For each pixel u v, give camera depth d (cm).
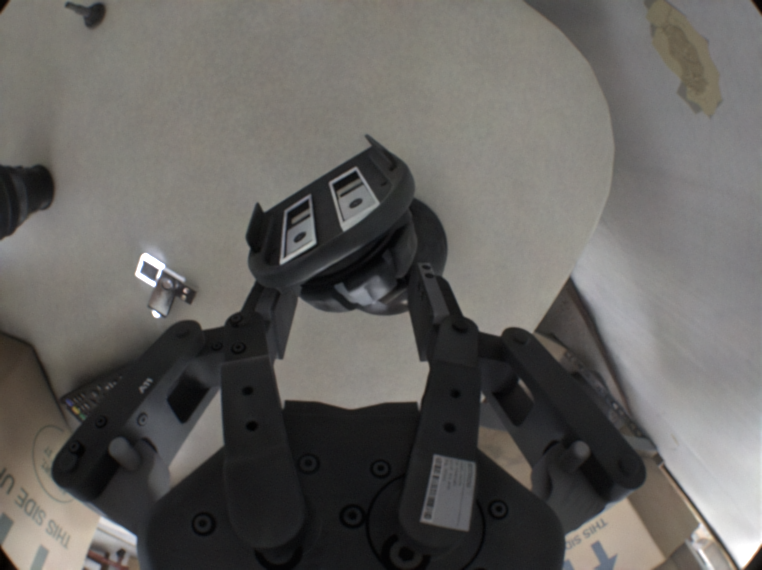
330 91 14.7
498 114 16.2
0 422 12.0
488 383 9.2
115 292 17.5
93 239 15.6
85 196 14.3
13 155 11.5
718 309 34.3
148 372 6.4
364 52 13.9
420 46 14.1
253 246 10.2
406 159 16.8
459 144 16.8
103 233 15.6
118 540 204.4
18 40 8.1
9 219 9.6
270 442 5.0
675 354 60.8
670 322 54.7
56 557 13.4
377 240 9.4
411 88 15.1
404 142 16.4
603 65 26.9
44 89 10.5
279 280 8.5
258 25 12.4
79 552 17.3
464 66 14.8
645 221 42.6
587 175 18.6
